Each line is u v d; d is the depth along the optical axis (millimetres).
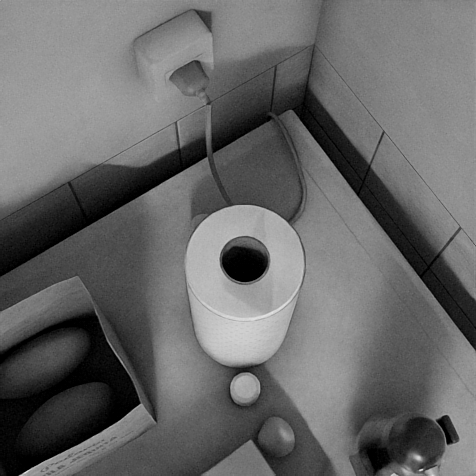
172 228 900
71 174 877
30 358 787
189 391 831
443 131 795
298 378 837
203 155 1048
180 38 729
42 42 655
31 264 882
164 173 1023
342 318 862
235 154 936
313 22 913
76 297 780
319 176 926
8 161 778
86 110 784
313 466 804
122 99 807
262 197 916
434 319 863
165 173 1025
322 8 891
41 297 729
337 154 1086
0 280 875
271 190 919
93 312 835
